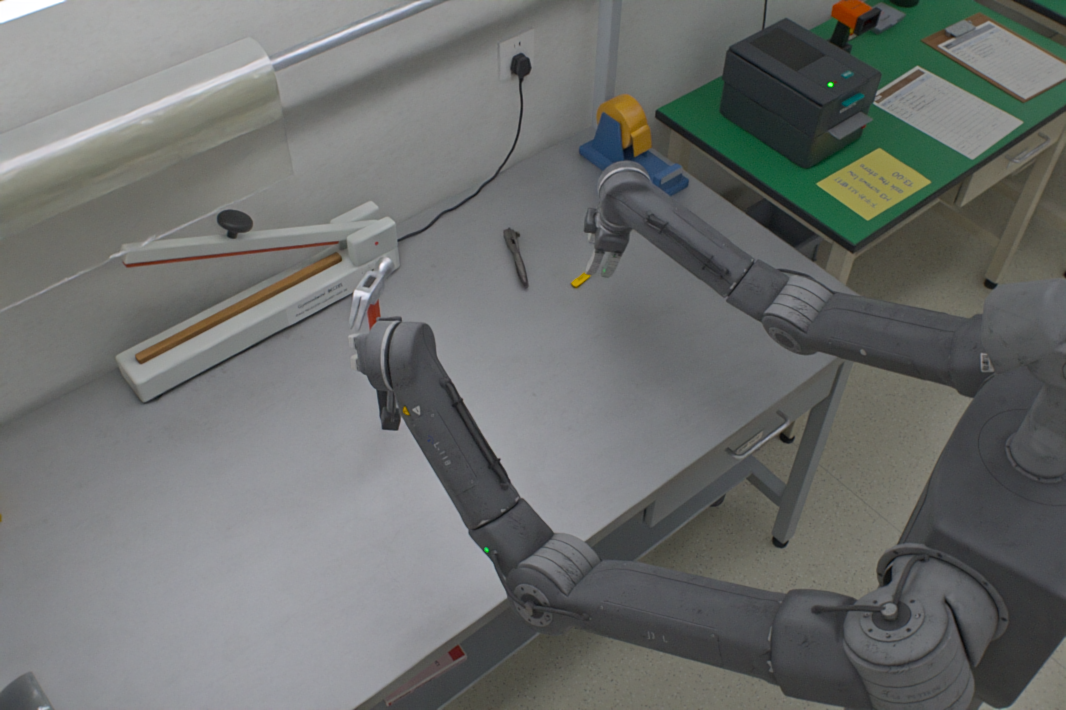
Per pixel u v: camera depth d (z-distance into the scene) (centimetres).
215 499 180.0
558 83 237.2
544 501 180.9
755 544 269.0
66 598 167.7
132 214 185.1
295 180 204.4
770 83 241.2
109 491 180.7
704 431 191.1
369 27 175.6
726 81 251.8
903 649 106.5
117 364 202.5
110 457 185.2
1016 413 121.5
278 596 168.6
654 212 177.6
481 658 227.3
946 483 115.1
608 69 233.2
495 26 214.7
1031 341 105.3
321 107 198.1
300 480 182.8
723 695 243.2
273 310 199.9
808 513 275.2
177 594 168.5
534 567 134.9
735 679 245.7
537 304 210.6
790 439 289.2
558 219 226.8
